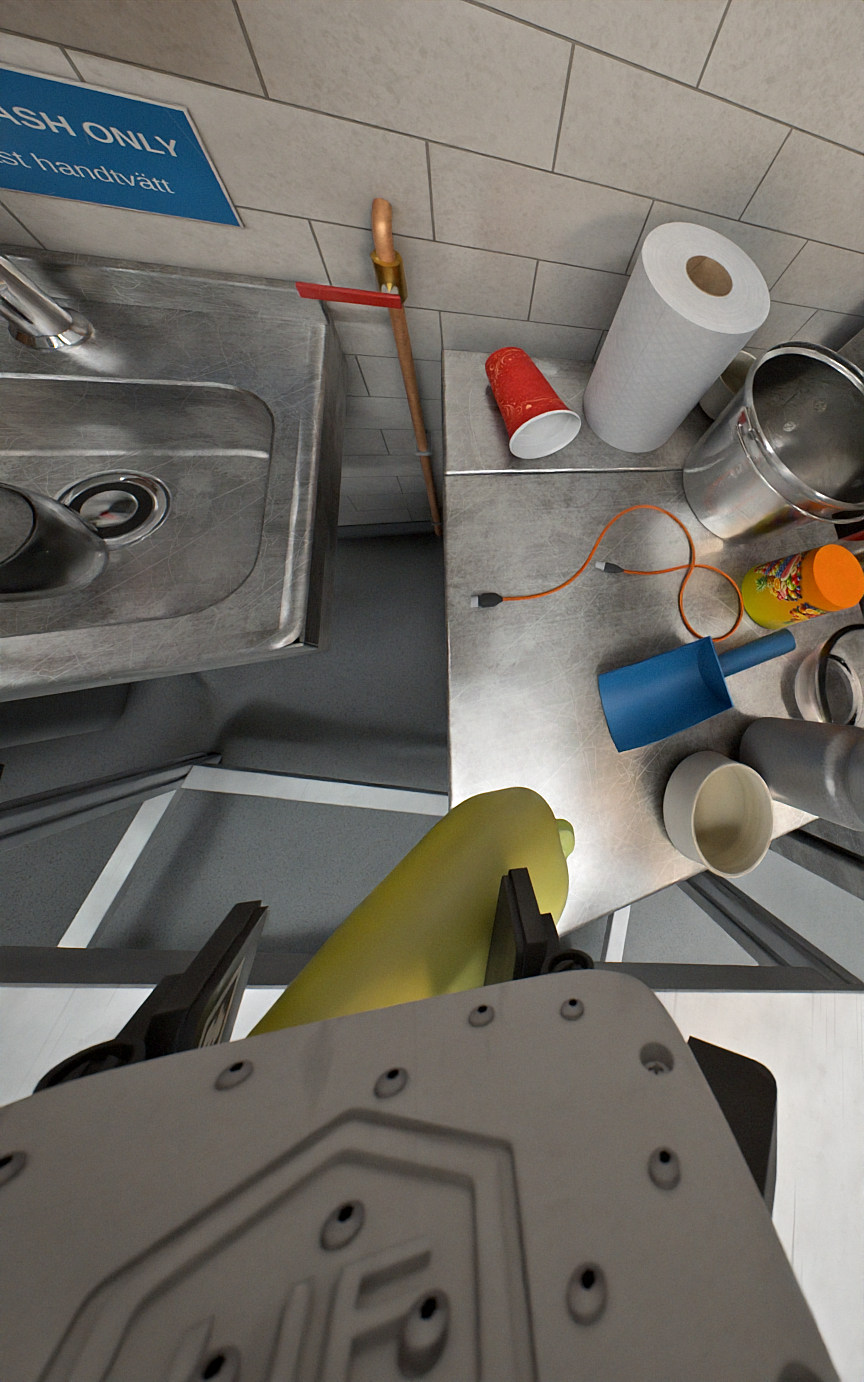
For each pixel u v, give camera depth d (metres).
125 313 0.435
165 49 0.292
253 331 0.473
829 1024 0.441
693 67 0.356
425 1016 0.073
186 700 0.955
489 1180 0.052
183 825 0.888
